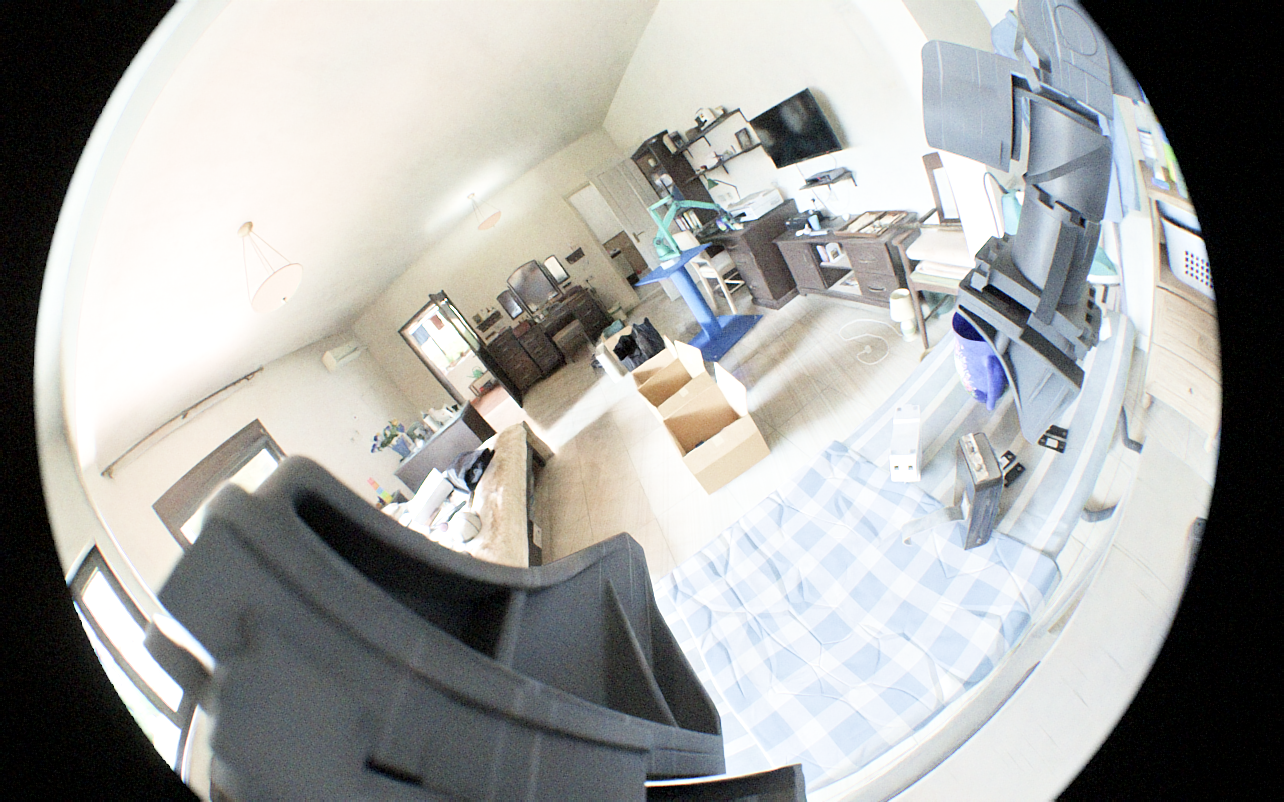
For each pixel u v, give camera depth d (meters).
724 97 2.394
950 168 0.655
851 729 0.198
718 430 2.193
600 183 4.309
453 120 2.174
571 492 2.663
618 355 3.621
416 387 5.741
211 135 0.500
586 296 5.308
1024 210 0.102
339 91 1.009
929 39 0.396
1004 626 0.164
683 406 2.103
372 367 5.197
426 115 1.845
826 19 1.084
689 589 0.467
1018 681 0.298
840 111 1.592
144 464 0.932
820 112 1.550
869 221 1.844
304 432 3.122
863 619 0.289
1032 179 0.084
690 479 2.032
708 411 2.139
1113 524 0.150
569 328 5.330
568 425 3.716
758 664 0.321
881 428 0.470
